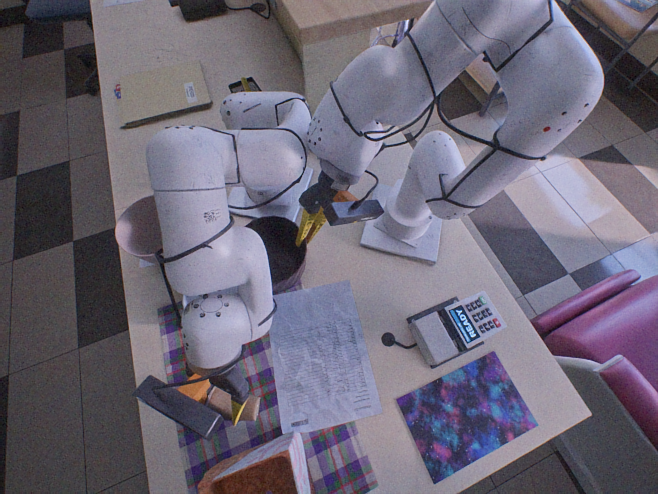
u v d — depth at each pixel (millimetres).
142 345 623
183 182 298
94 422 1192
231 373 437
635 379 647
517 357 622
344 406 579
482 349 628
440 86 343
